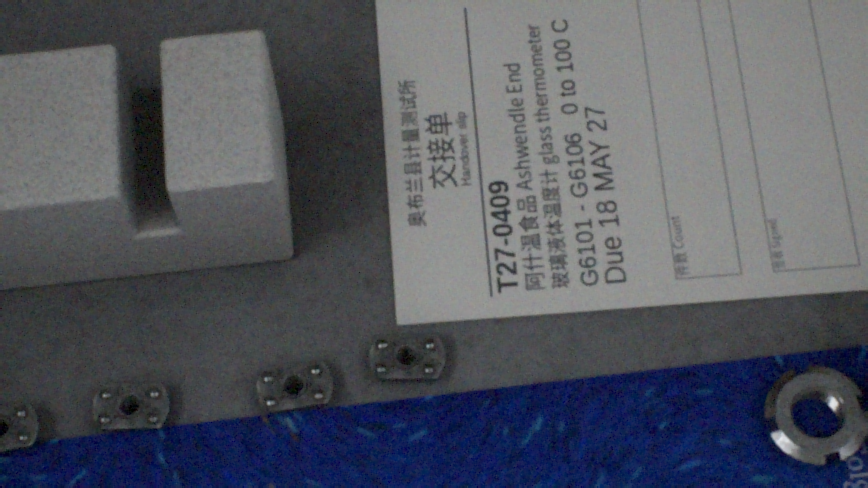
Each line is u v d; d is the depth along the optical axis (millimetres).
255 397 462
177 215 447
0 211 433
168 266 473
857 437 447
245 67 447
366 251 480
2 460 455
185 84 445
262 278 477
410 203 485
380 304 473
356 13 513
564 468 452
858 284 473
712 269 475
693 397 460
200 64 448
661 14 510
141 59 507
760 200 484
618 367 465
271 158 437
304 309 473
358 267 478
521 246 479
